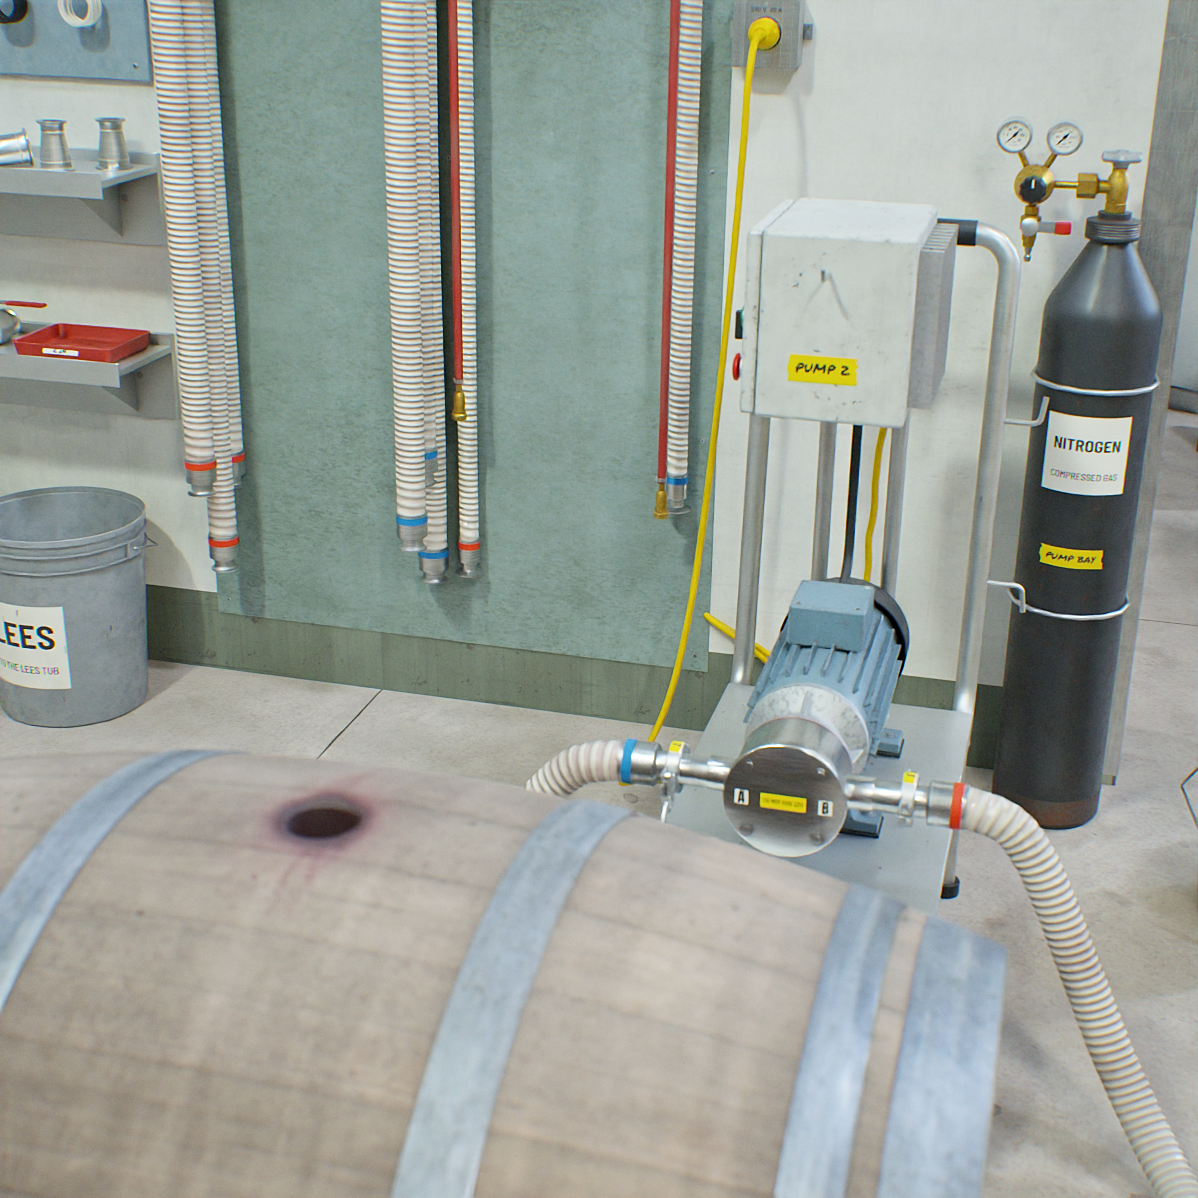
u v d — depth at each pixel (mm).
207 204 3042
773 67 2771
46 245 3268
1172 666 3577
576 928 1168
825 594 2370
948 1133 1085
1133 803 3039
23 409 3405
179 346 3082
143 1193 1073
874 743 2313
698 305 2986
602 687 3292
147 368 3288
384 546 3304
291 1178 1063
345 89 3014
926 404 2269
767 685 2305
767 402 2287
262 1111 1083
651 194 2940
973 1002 1176
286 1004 1122
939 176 2813
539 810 1311
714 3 2808
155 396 3304
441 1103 1075
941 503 3000
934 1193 1060
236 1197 1063
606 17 2859
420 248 2963
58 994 1149
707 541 3132
